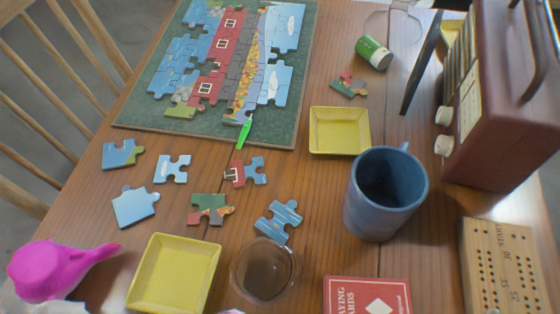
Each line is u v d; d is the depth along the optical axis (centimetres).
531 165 40.0
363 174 43.0
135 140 51.4
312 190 46.9
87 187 47.4
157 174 47.7
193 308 38.3
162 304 38.5
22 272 34.7
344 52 62.2
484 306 37.5
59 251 36.5
